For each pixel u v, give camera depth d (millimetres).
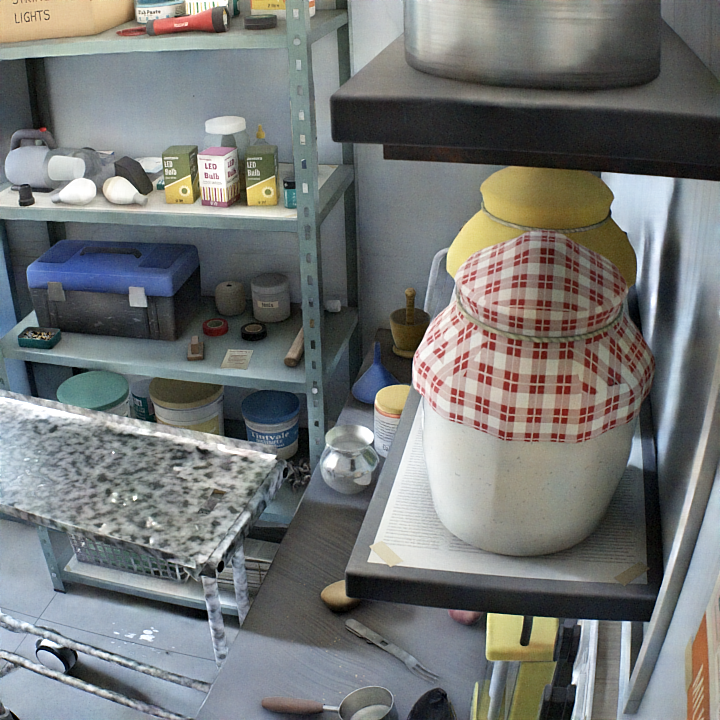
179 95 2216
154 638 2361
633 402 590
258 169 1876
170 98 2226
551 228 763
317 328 1901
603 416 578
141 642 2346
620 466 627
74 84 2284
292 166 2157
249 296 2398
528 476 603
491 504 625
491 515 632
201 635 2370
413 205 2164
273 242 2312
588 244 763
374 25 2007
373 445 1838
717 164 456
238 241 2339
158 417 2358
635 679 584
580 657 830
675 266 761
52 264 2207
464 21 507
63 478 1596
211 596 1531
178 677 1892
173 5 1933
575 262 600
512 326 591
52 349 2173
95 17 1858
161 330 2174
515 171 798
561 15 481
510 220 781
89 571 2507
